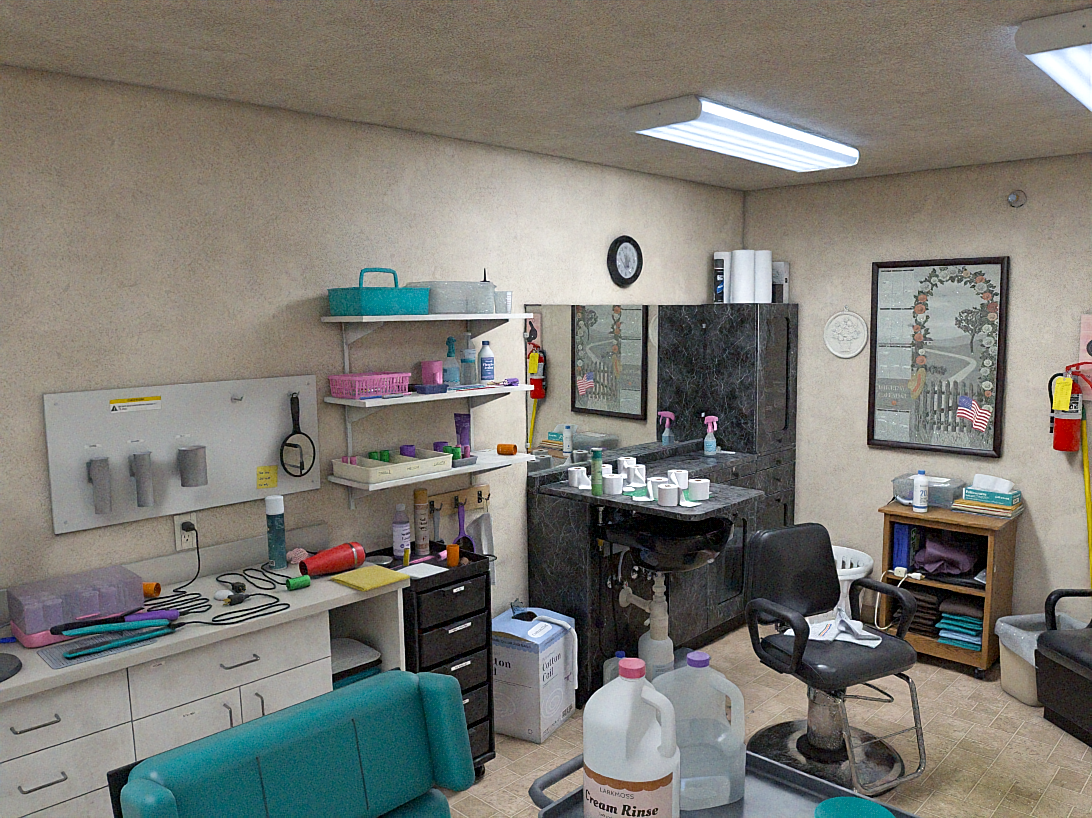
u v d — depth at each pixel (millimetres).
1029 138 3299
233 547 2707
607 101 2720
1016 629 3687
